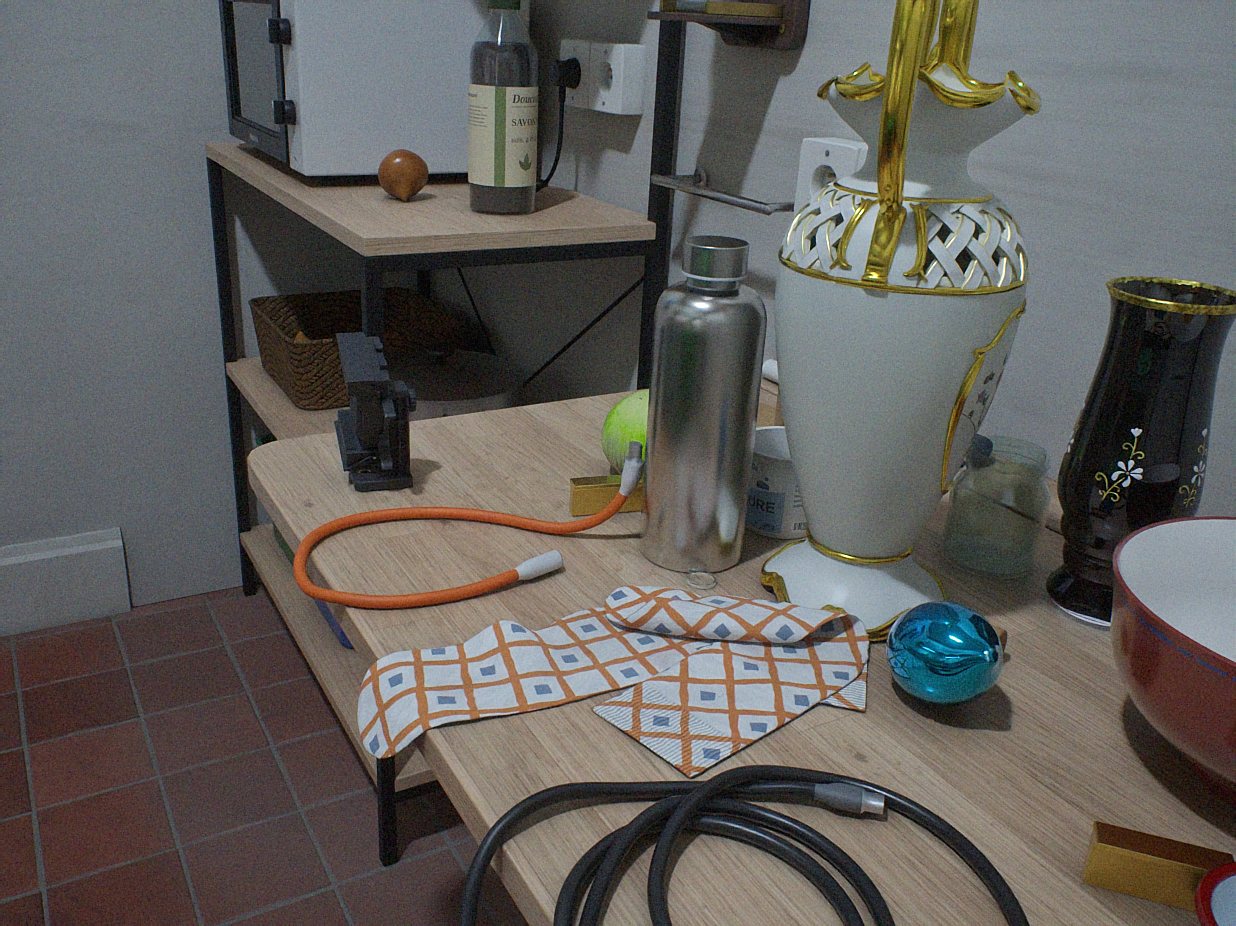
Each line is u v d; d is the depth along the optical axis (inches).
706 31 49.69
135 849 59.44
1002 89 21.87
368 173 58.67
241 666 76.02
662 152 52.19
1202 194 30.99
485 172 52.33
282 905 56.34
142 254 74.36
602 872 18.26
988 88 24.55
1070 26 33.81
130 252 73.95
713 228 51.36
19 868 57.88
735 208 49.67
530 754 21.63
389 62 57.20
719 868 18.99
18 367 73.03
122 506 79.58
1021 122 35.81
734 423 27.53
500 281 73.21
